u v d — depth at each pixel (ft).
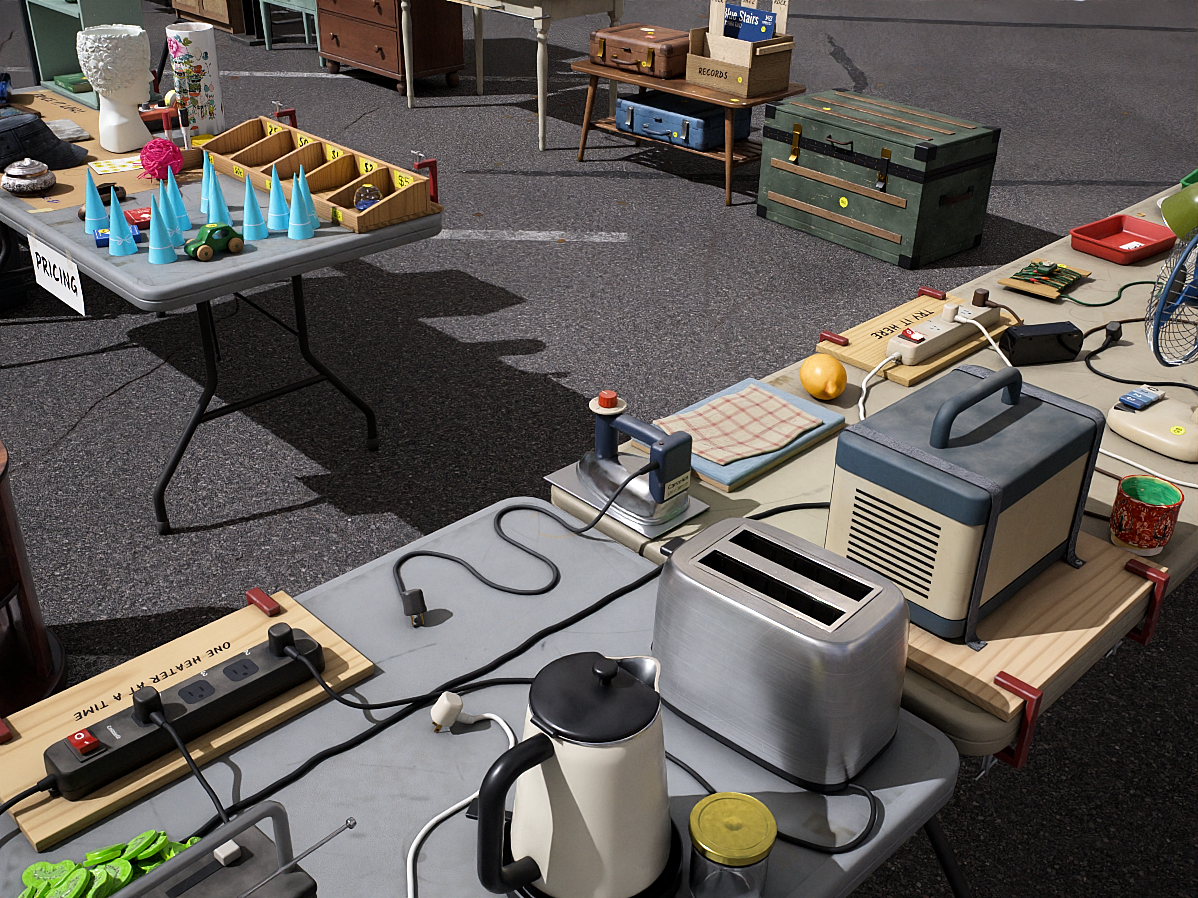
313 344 13.142
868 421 5.080
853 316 14.102
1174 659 8.801
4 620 8.634
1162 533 5.518
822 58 26.205
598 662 3.635
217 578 9.419
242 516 10.183
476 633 5.014
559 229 16.470
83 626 8.874
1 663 8.309
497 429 11.579
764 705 4.236
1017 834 7.333
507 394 12.213
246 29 26.582
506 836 3.994
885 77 24.758
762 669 4.183
